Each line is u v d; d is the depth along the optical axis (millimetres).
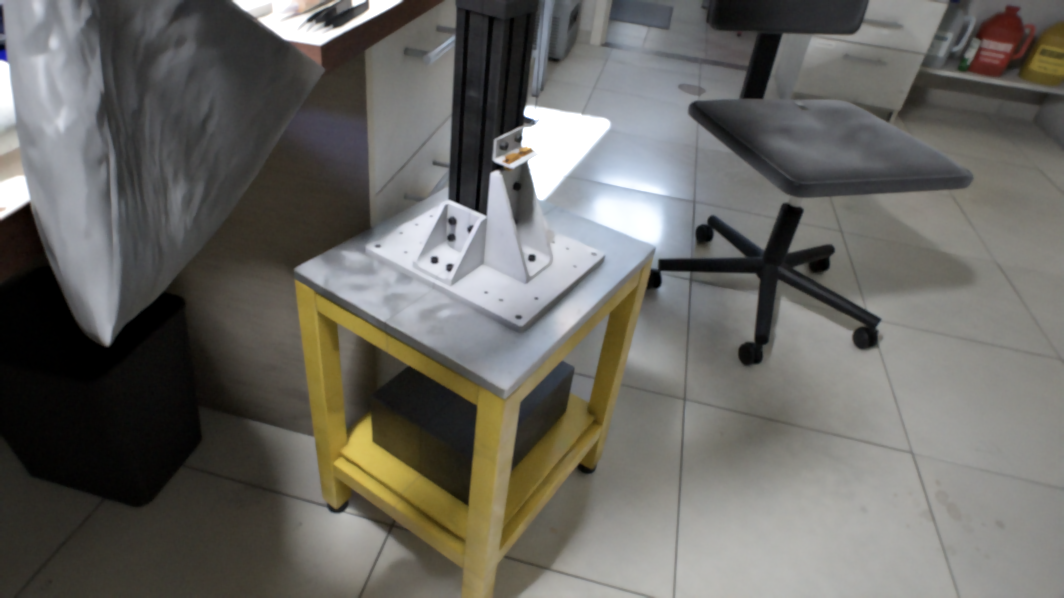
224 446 1153
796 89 2755
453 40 927
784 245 1550
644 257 898
